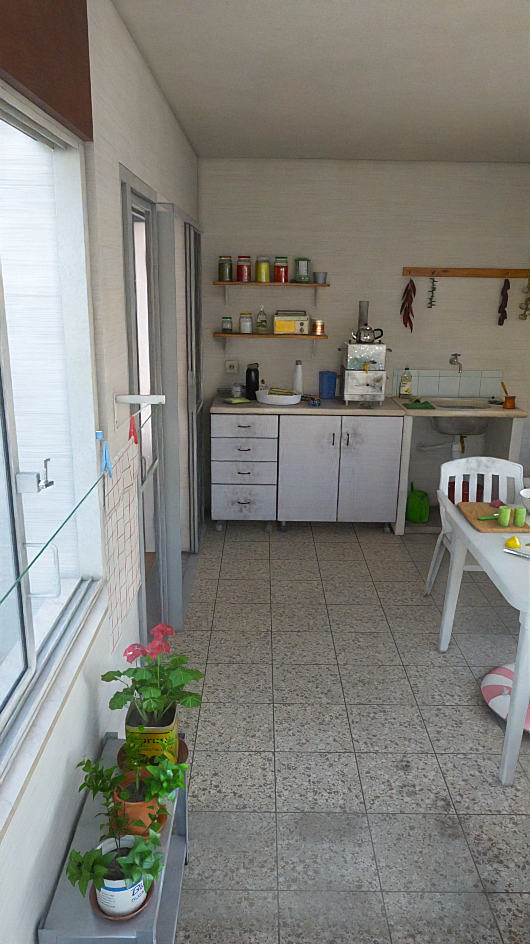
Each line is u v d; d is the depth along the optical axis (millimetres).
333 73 2610
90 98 1729
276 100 3024
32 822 1356
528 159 4402
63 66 1494
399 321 4800
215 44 2303
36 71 1319
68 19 1527
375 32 2167
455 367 4891
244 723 2706
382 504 4630
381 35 2193
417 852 2110
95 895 1456
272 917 1889
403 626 3479
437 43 2260
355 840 2151
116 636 1457
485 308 4777
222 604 3683
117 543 1496
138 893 1417
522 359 4876
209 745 2576
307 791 2353
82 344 1862
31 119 1465
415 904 1934
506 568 2425
